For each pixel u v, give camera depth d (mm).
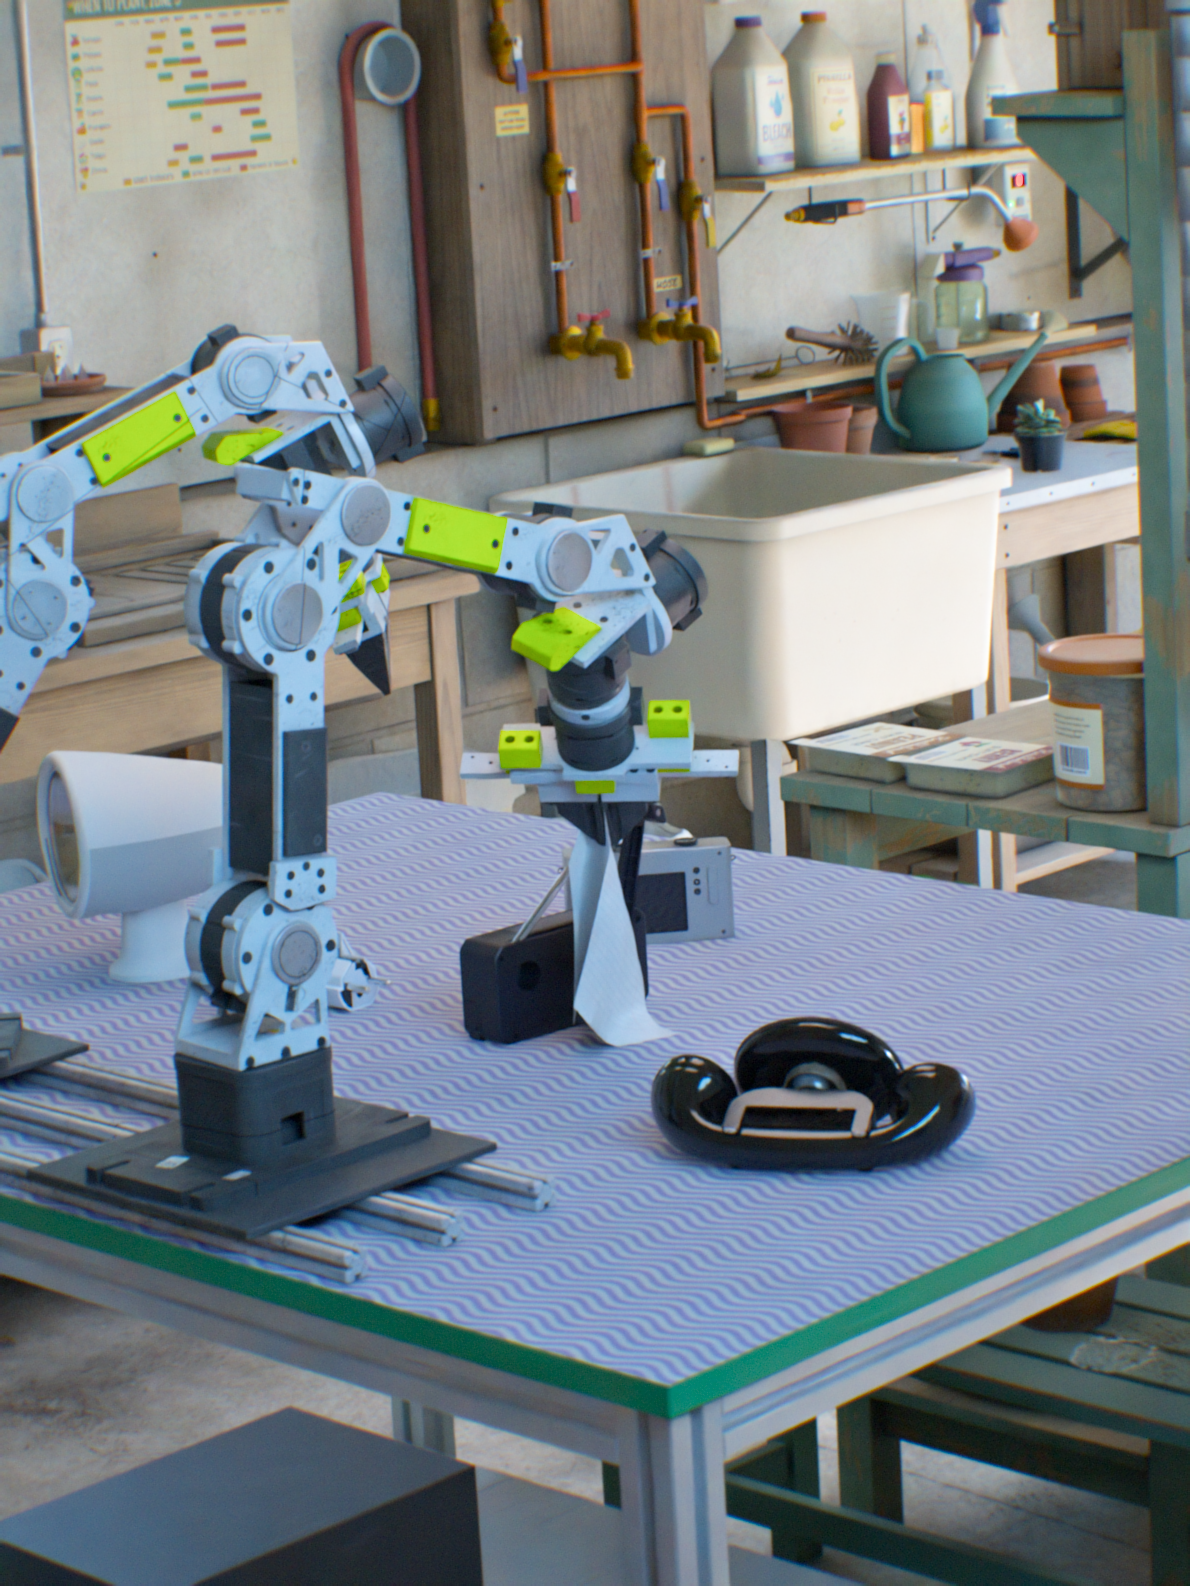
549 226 6201
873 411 6671
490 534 2756
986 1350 3746
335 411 3056
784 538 5797
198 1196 2623
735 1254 2561
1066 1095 2853
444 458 6147
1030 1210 2610
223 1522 3482
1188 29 3657
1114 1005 3073
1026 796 4029
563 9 6173
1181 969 3162
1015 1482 4452
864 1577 4223
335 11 6021
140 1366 4978
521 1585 3681
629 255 6336
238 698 2696
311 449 3070
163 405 3002
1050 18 7263
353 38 6001
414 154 6112
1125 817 3916
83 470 2991
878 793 4096
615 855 3316
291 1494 3537
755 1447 4603
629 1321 2451
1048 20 7259
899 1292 2488
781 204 6789
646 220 6326
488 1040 3081
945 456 6713
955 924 3341
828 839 4173
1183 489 3806
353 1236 2640
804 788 4166
